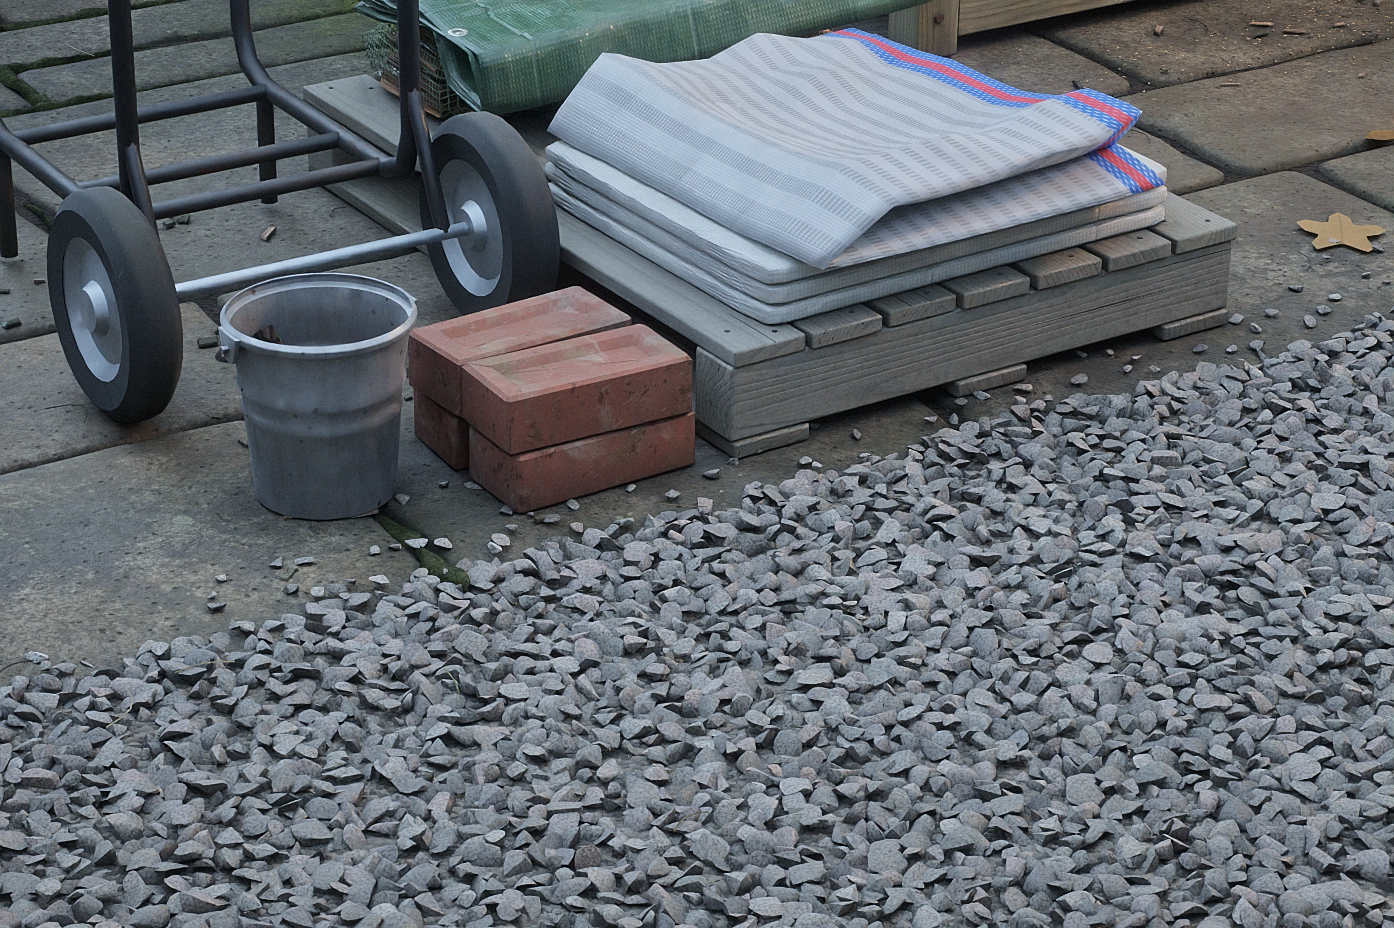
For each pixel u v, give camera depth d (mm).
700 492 3543
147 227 3552
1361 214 4254
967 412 3728
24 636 3243
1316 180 4362
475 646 3242
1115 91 4659
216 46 4777
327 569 3372
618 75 3886
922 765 3053
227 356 3404
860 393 3670
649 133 3817
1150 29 4884
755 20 4151
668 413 3532
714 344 3580
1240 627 3296
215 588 3334
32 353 3834
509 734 3108
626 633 3256
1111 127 3753
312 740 3086
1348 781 3054
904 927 2812
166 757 3053
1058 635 3291
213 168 3904
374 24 4868
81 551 3399
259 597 3321
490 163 3756
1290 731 3117
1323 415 3720
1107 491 3552
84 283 3650
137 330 3530
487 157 3759
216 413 3684
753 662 3232
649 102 3842
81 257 3650
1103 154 3818
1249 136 4490
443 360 3525
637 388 3500
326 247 4121
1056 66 4735
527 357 3514
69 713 3137
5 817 2968
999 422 3705
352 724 3102
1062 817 2985
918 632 3293
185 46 4776
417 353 3567
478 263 3862
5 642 3232
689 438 3567
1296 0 5007
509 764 3065
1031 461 3610
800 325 3615
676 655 3247
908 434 3675
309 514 3460
